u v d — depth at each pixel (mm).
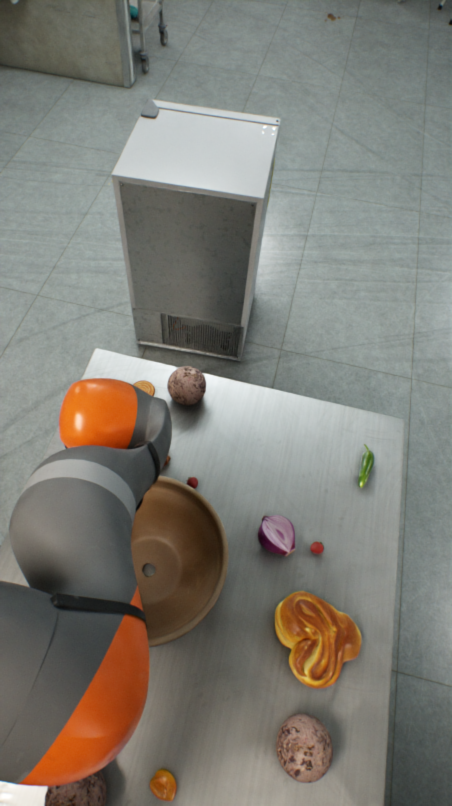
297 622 863
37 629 394
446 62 3833
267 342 2330
